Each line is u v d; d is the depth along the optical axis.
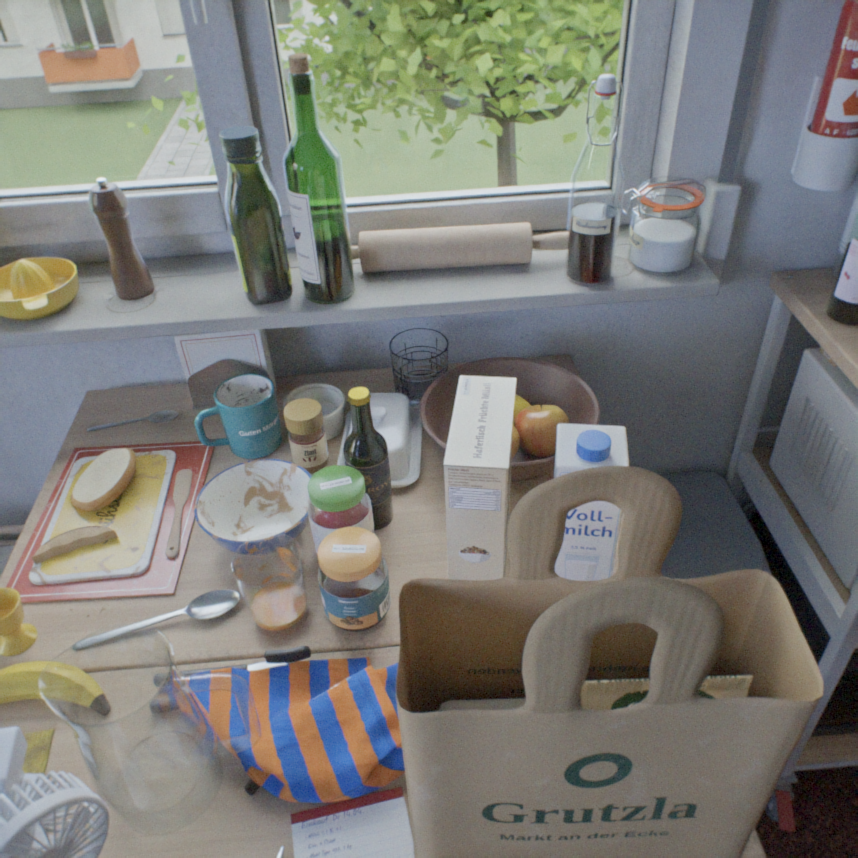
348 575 0.810
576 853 0.644
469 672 0.661
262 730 0.748
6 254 1.204
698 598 0.429
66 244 1.201
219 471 1.101
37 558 0.960
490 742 0.530
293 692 0.808
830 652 1.169
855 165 1.064
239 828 0.715
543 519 0.530
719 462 1.507
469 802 0.583
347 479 0.904
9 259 1.210
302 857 0.689
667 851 0.645
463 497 0.776
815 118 1.055
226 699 0.773
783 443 1.336
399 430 1.064
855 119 1.025
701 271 1.123
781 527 1.297
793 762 1.351
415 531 0.995
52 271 1.161
